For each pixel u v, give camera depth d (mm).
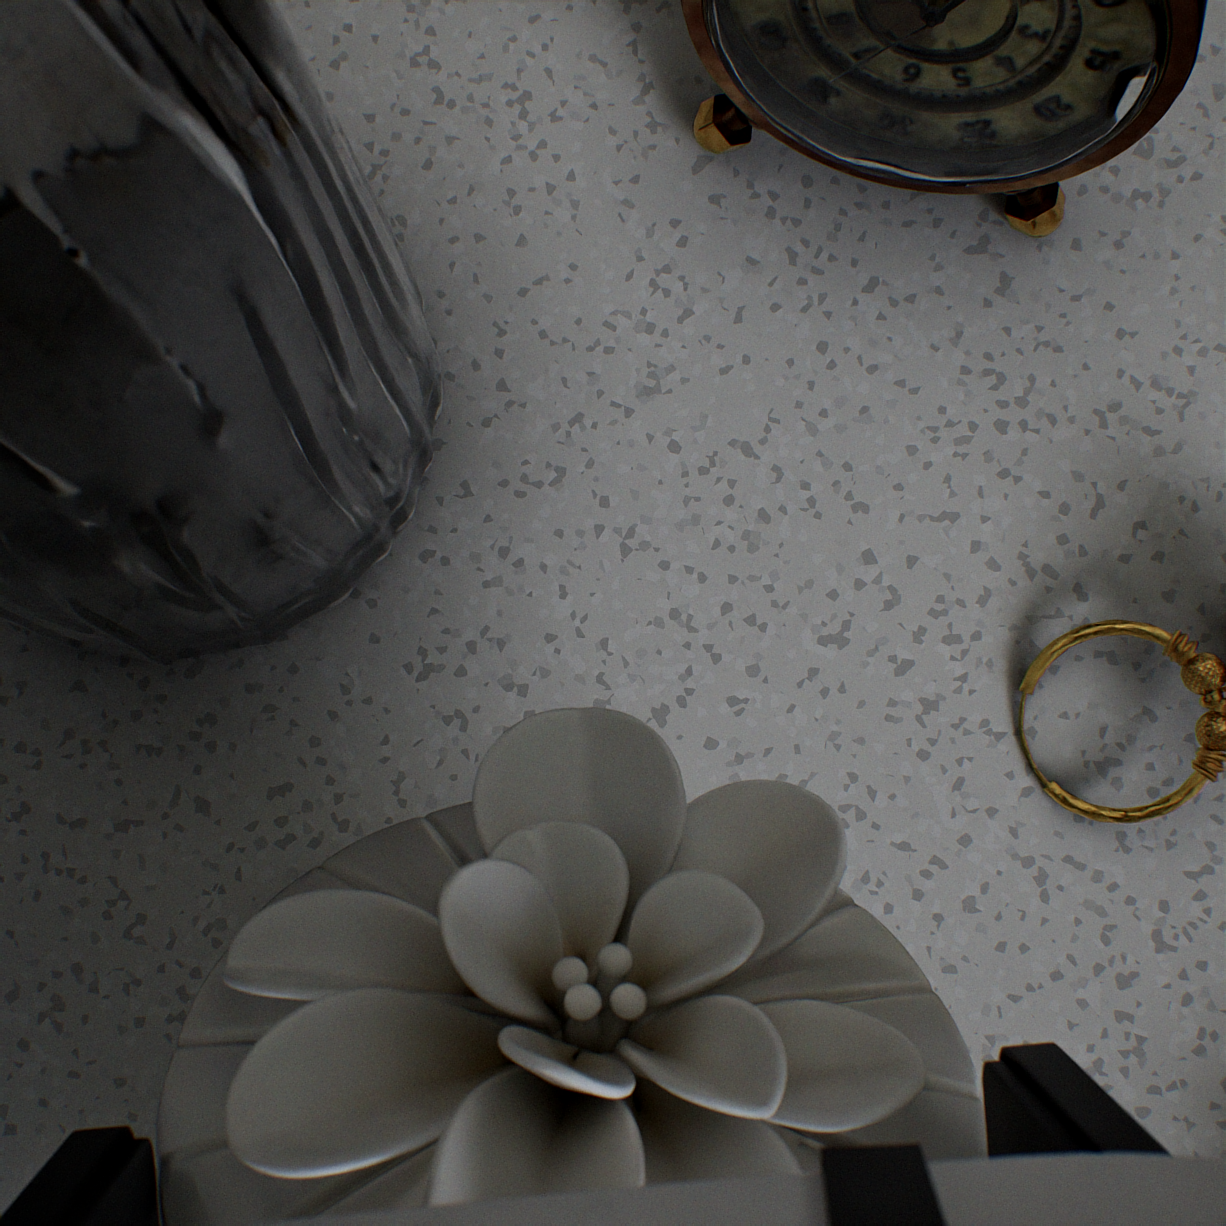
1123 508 261
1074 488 261
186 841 254
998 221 266
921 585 259
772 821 184
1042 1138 152
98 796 255
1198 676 247
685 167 267
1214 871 254
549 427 262
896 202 266
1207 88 269
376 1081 162
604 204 266
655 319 264
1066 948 253
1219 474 261
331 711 257
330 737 256
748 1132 160
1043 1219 99
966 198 266
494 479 261
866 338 264
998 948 253
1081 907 253
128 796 255
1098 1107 151
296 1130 155
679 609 259
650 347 264
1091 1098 154
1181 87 226
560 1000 170
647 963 174
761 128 257
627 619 258
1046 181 250
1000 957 252
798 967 190
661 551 260
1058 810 255
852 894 253
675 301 264
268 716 257
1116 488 261
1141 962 252
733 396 263
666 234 266
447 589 259
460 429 262
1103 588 259
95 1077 250
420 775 256
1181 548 260
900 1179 103
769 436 262
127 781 255
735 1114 152
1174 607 259
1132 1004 252
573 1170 154
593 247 265
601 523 260
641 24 270
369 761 256
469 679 257
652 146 267
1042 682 257
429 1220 106
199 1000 187
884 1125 178
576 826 178
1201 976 252
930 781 255
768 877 180
